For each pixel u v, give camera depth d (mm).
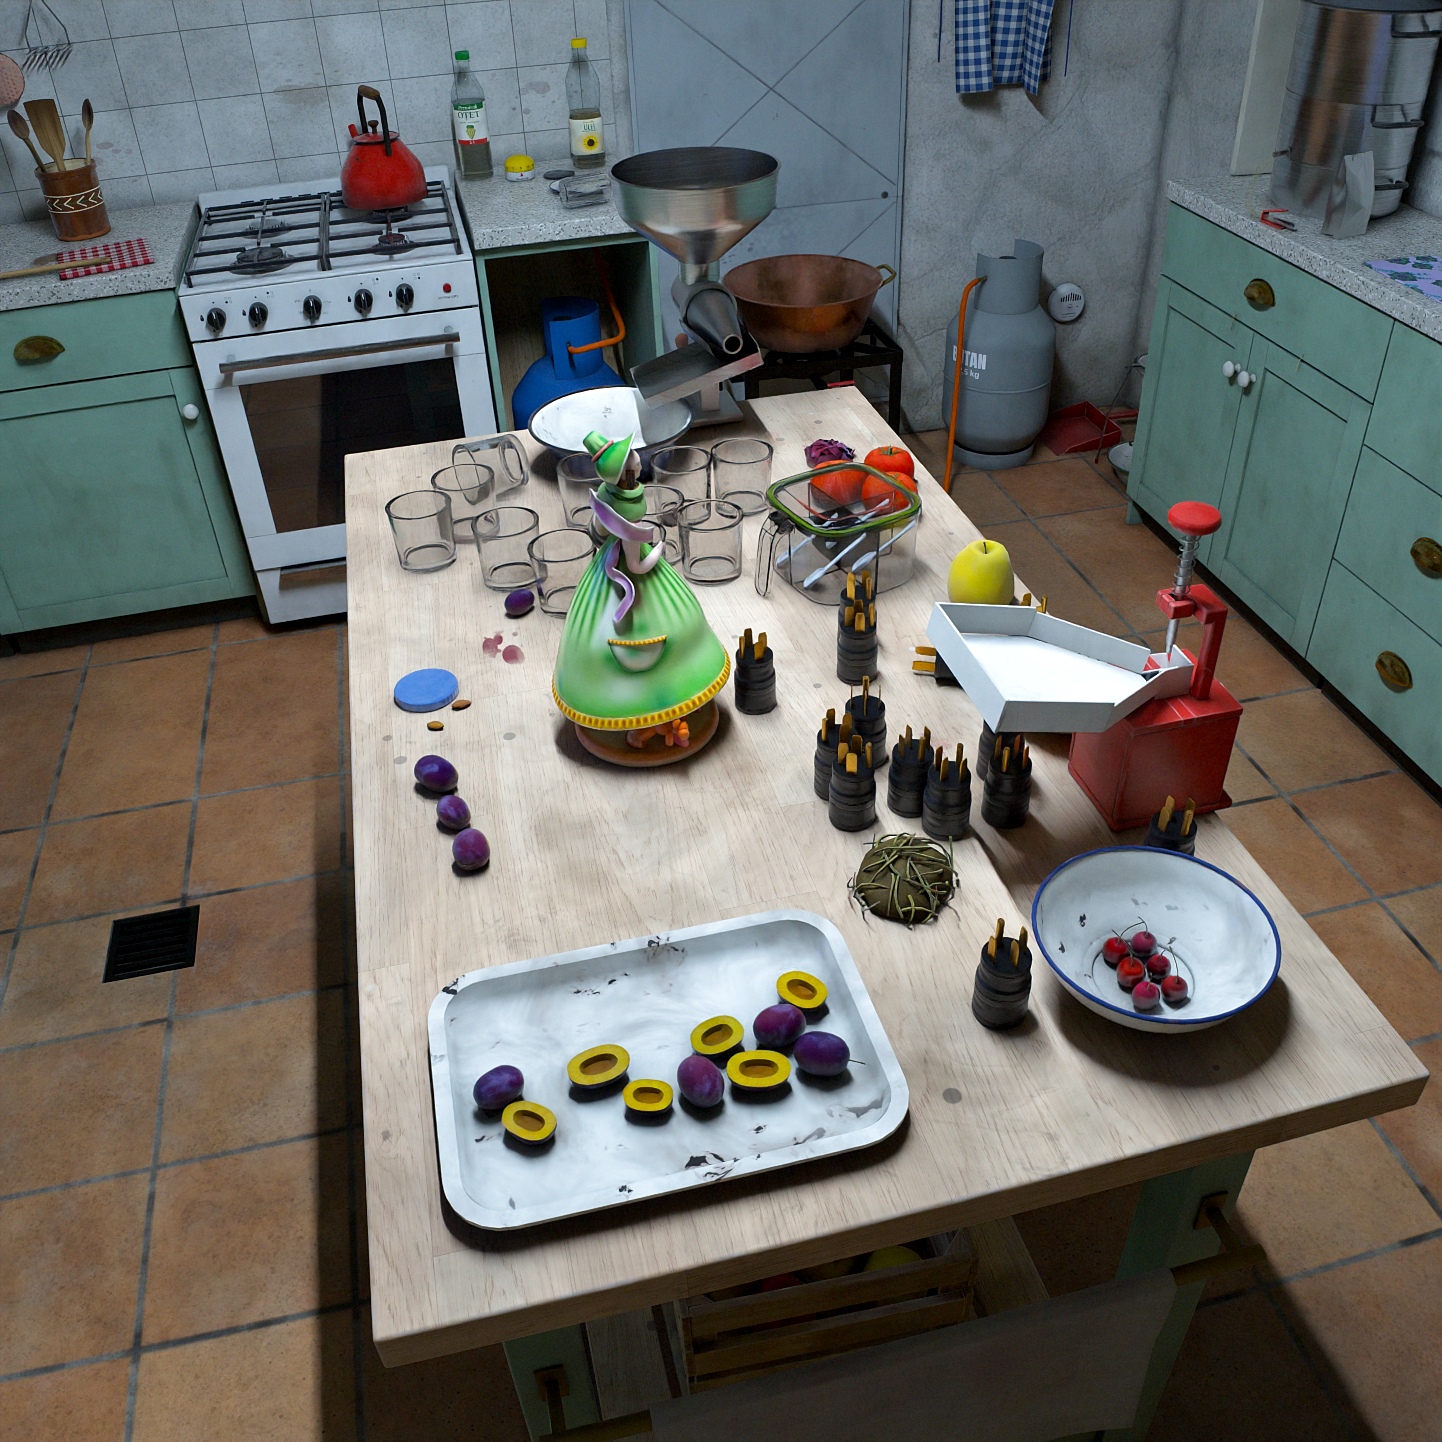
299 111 3000
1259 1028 1018
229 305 2623
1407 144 2532
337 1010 2175
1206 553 3032
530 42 3035
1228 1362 1641
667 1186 901
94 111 2892
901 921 1127
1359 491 2466
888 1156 939
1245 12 3110
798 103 3251
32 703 2931
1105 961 1077
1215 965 1052
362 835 1241
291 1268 1797
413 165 2895
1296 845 2411
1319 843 2413
